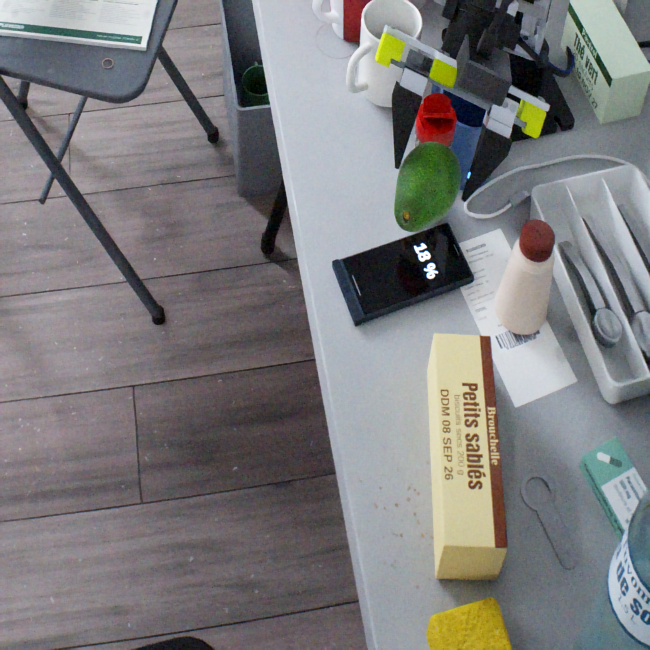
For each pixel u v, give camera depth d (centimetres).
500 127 94.8
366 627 98.8
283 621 167.7
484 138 94.7
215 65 248.7
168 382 195.7
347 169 132.0
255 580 172.0
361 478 105.9
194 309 206.1
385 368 114.2
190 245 215.9
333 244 124.7
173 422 190.5
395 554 100.8
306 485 183.3
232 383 196.0
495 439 102.4
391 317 118.4
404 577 99.3
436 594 98.2
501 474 100.0
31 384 194.3
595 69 137.3
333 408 111.0
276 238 217.6
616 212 124.1
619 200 129.0
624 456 105.3
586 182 127.2
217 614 168.1
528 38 136.1
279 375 197.3
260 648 164.7
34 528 176.4
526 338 116.8
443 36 146.2
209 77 246.2
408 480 105.8
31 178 225.7
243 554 174.9
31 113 237.6
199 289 209.1
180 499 181.0
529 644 95.0
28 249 213.9
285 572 173.1
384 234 125.7
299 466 185.6
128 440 187.8
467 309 119.2
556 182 125.9
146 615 167.6
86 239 216.0
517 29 95.3
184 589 170.7
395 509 103.8
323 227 126.2
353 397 111.9
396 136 96.4
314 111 138.1
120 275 210.7
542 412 110.9
